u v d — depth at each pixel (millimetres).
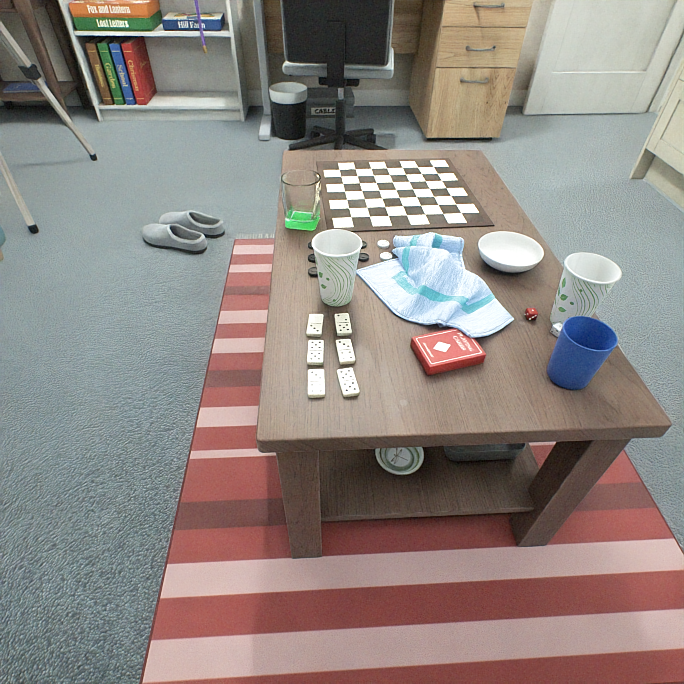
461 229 967
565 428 603
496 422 607
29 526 948
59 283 1544
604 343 631
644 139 2605
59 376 1246
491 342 718
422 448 911
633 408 628
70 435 1110
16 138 2455
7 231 1777
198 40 2632
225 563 896
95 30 2356
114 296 1499
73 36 2363
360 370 671
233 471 1041
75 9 2290
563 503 799
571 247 1764
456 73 2269
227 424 1134
